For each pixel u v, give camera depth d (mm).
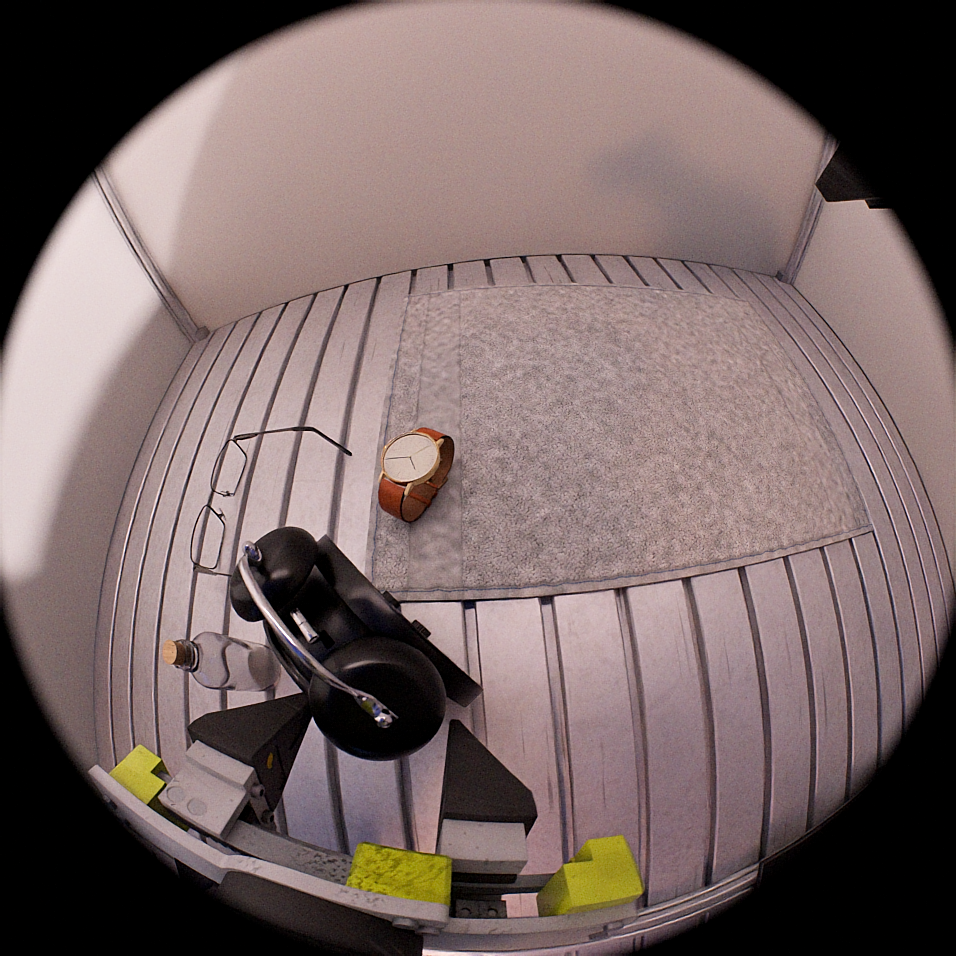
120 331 305
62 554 209
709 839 132
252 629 241
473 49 185
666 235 414
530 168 339
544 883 56
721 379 315
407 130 280
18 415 145
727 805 139
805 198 279
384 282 461
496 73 216
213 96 154
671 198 357
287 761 89
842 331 343
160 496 326
